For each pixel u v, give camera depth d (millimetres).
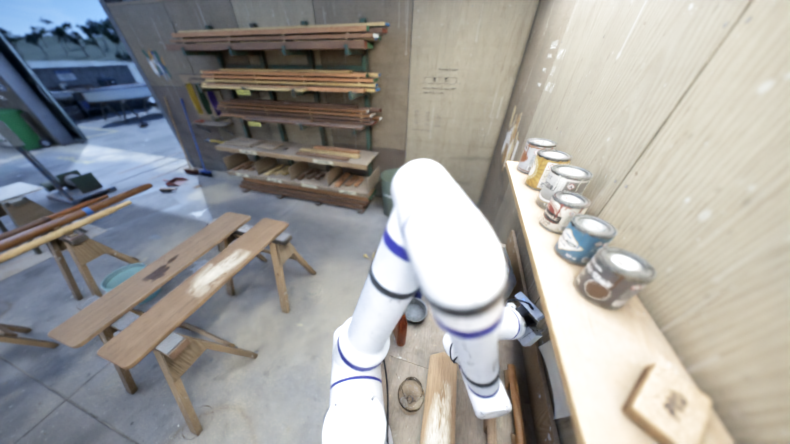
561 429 650
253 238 1705
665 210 468
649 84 573
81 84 8262
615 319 445
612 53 754
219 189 3887
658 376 343
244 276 2363
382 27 2335
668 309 425
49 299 2153
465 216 272
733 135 377
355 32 2140
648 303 466
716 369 341
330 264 2491
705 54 448
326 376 1627
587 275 472
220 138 3873
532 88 1624
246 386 1581
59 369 1673
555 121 1109
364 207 3318
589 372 372
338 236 2872
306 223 3095
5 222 3151
